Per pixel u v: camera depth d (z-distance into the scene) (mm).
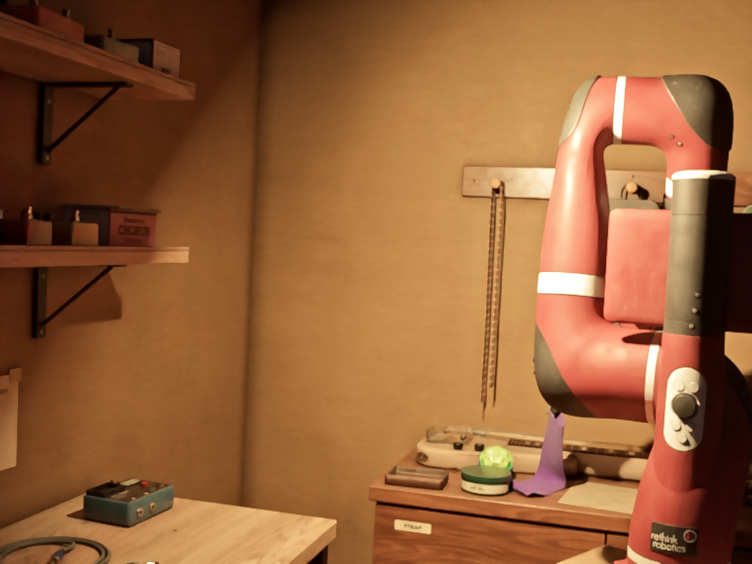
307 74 2251
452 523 1755
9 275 1424
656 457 1244
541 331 1391
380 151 2206
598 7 2055
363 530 2249
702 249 1208
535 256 2112
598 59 2059
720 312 1218
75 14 1544
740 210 1987
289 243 2278
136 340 1797
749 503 1766
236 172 2185
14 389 1448
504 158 2125
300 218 2268
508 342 2136
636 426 2062
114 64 1346
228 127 2129
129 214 1496
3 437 1429
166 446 1937
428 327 2187
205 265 2061
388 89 2196
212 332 2114
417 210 2186
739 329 1243
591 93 1392
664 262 1281
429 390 2192
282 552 1388
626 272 1305
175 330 1946
